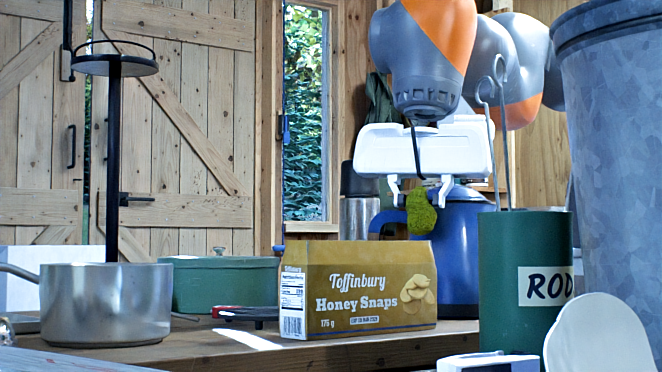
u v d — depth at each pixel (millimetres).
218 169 3893
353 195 1636
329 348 965
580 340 484
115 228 1150
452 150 1269
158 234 3719
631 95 655
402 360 1028
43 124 3446
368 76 4230
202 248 3843
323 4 4242
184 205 3780
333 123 4251
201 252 3838
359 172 1309
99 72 1194
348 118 4371
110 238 1147
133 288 933
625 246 667
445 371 768
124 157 3645
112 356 858
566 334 468
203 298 1366
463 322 1225
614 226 676
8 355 574
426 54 1278
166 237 3740
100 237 3561
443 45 1279
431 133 1283
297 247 1011
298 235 4144
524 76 1619
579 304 484
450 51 1282
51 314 933
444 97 1282
